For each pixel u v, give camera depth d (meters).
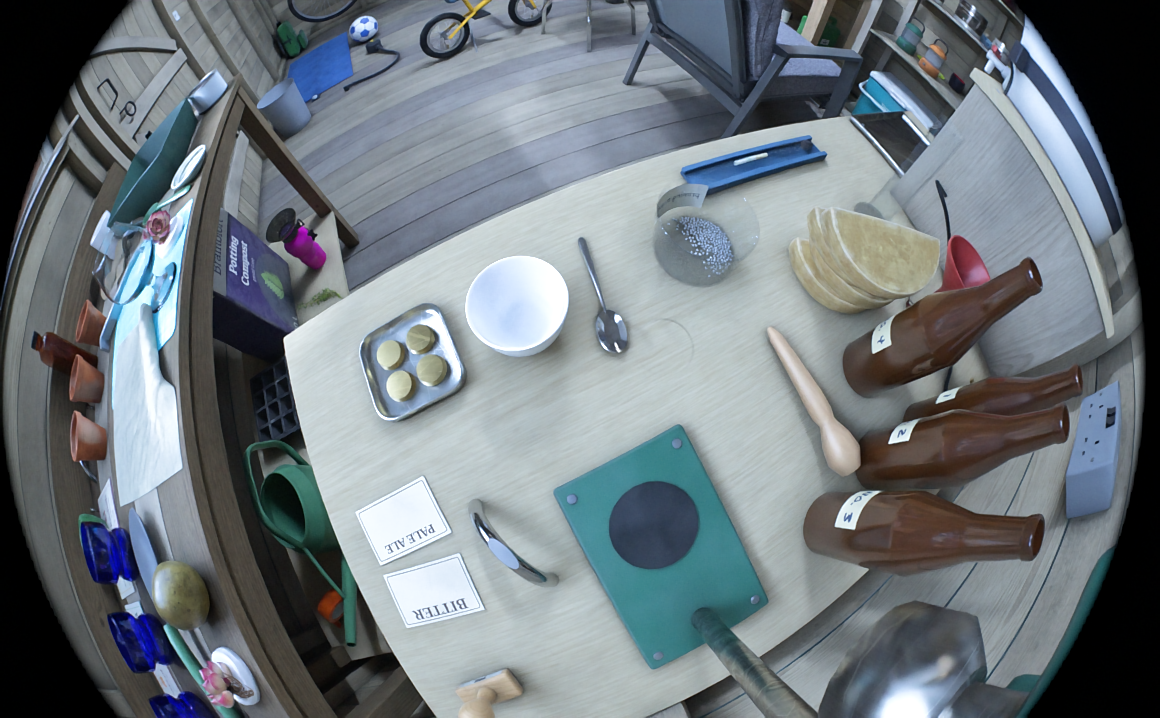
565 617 0.307
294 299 0.991
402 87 1.566
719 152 0.440
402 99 1.530
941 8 0.385
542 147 1.373
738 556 0.305
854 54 0.798
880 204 0.422
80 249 0.255
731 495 0.332
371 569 0.319
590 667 0.291
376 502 0.336
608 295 0.387
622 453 0.346
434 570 0.319
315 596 0.760
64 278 0.220
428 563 0.320
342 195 1.363
